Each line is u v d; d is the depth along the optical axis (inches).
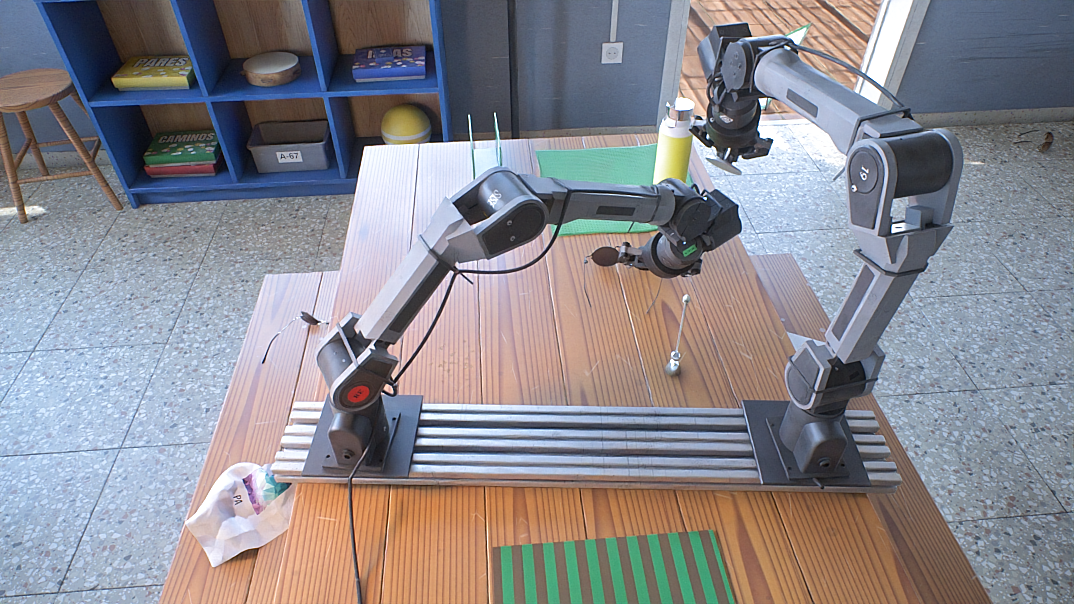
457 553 33.55
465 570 32.91
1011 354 83.39
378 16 103.30
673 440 37.15
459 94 113.66
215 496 46.67
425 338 32.90
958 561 45.23
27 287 93.33
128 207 107.24
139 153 108.41
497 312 46.18
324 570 32.94
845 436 33.33
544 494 35.94
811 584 32.33
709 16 165.94
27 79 100.00
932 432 74.89
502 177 32.07
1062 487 69.77
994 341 85.02
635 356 43.16
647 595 31.89
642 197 35.46
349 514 33.63
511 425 38.20
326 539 34.12
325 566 33.09
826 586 32.25
